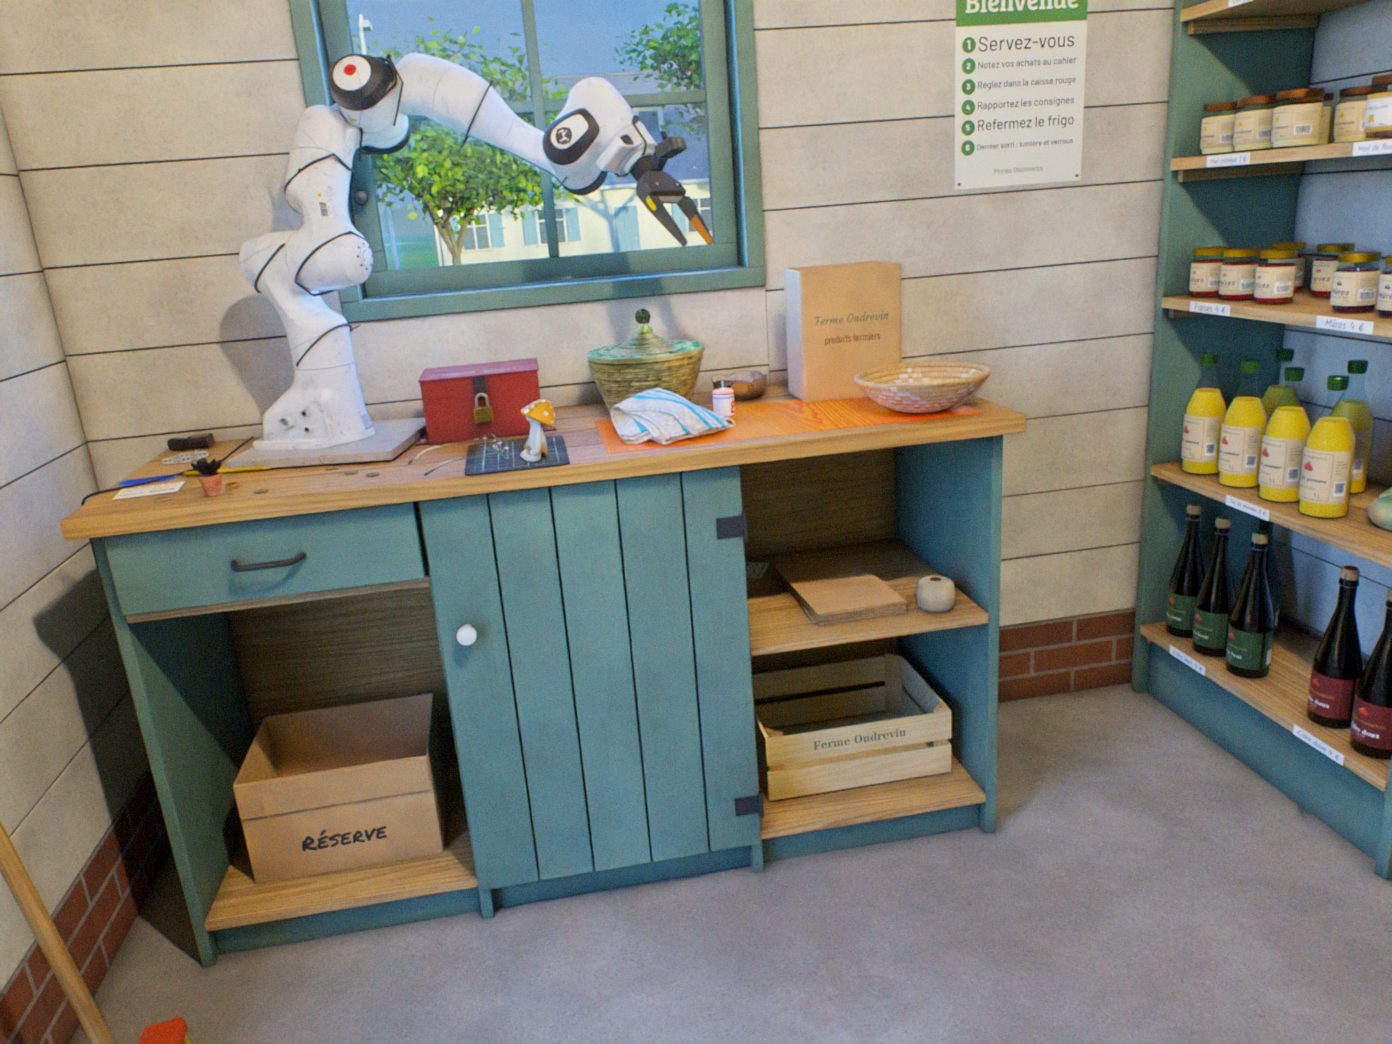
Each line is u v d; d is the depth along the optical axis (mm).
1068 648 2634
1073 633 2624
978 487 1950
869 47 2131
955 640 2153
